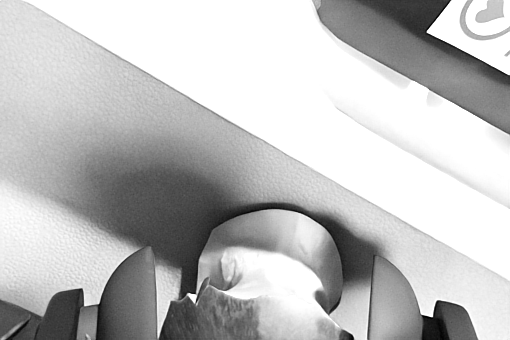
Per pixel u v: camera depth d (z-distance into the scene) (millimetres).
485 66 112
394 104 145
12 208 173
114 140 163
